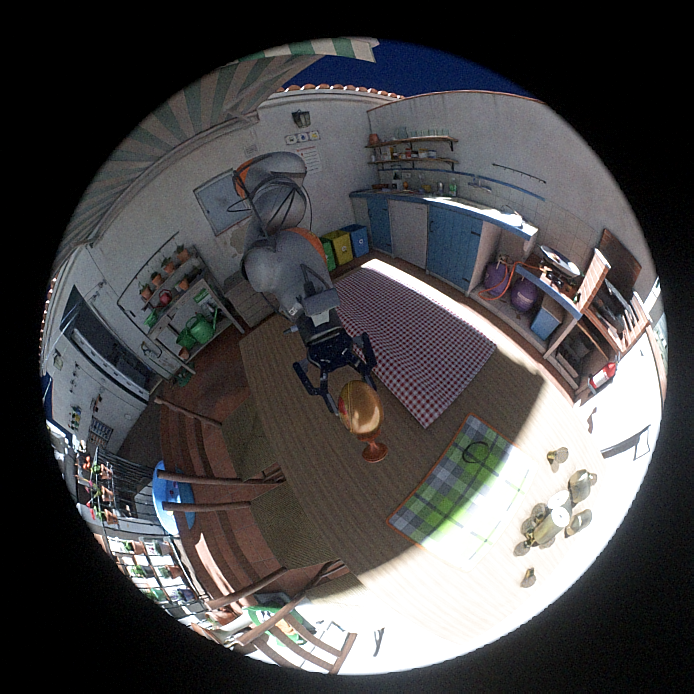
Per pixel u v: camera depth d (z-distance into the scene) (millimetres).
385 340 532
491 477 281
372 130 1179
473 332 502
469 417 379
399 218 1646
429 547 224
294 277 262
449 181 1216
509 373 410
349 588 298
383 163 1621
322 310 204
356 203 1978
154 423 1440
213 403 1449
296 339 637
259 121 581
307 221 1926
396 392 436
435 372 459
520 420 331
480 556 164
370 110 843
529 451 277
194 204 937
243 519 814
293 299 266
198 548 553
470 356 461
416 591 148
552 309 884
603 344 426
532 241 773
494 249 1325
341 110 802
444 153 952
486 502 250
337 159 1432
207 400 1484
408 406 412
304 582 512
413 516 281
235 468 663
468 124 444
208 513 812
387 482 342
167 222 834
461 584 125
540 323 1022
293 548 433
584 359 769
